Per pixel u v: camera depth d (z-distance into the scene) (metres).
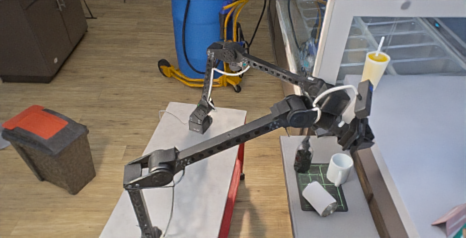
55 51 3.142
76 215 2.129
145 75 3.326
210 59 1.513
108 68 3.402
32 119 2.043
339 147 1.513
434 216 0.979
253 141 2.666
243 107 2.986
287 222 2.125
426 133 1.245
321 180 1.366
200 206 1.474
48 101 2.978
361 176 1.435
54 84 3.171
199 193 1.526
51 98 3.011
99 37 3.881
